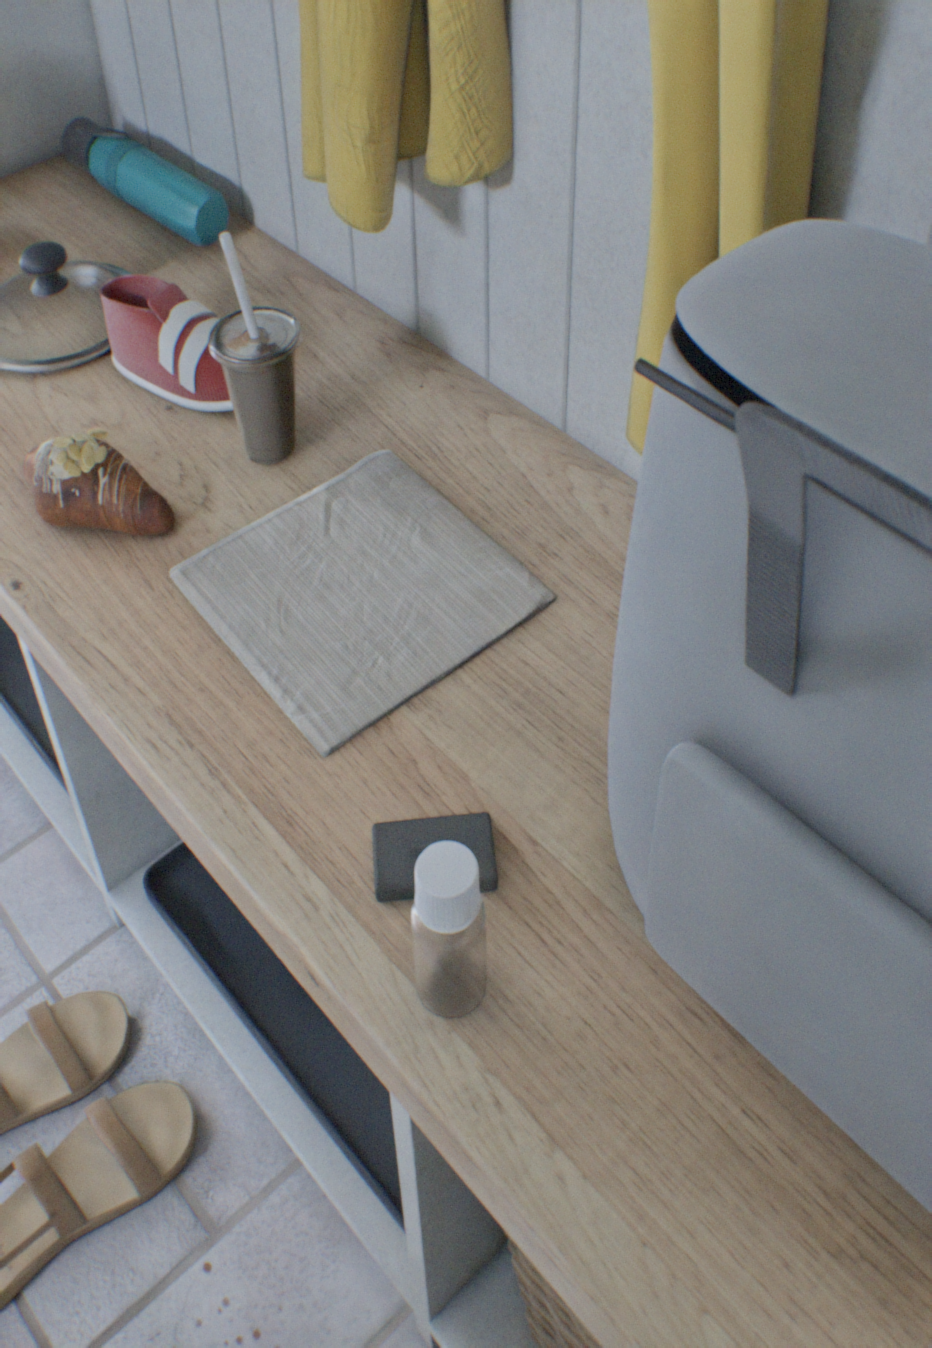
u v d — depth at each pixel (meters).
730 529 0.484
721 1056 0.622
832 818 0.495
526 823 0.721
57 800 1.274
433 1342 0.964
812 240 0.514
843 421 0.433
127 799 1.158
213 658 0.814
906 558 0.424
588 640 0.818
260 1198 1.057
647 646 0.558
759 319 0.472
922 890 0.471
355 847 0.712
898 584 0.429
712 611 0.508
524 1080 0.616
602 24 0.761
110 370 1.041
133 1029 1.162
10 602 0.856
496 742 0.762
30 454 0.919
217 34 1.105
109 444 0.972
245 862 0.707
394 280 1.059
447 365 1.033
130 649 0.821
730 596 0.496
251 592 0.848
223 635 0.822
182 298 0.985
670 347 0.496
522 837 0.714
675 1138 0.595
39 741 1.322
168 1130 1.079
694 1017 0.637
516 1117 0.604
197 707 0.786
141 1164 1.036
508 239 0.920
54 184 1.273
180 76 1.188
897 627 0.435
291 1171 1.072
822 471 0.325
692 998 0.644
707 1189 0.578
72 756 1.083
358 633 0.820
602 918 0.677
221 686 0.797
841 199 0.684
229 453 0.960
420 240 1.005
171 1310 0.994
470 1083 0.616
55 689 1.035
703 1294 0.547
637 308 0.847
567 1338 0.791
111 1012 1.154
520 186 0.884
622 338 0.872
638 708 0.583
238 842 0.716
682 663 0.536
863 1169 0.582
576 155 0.828
